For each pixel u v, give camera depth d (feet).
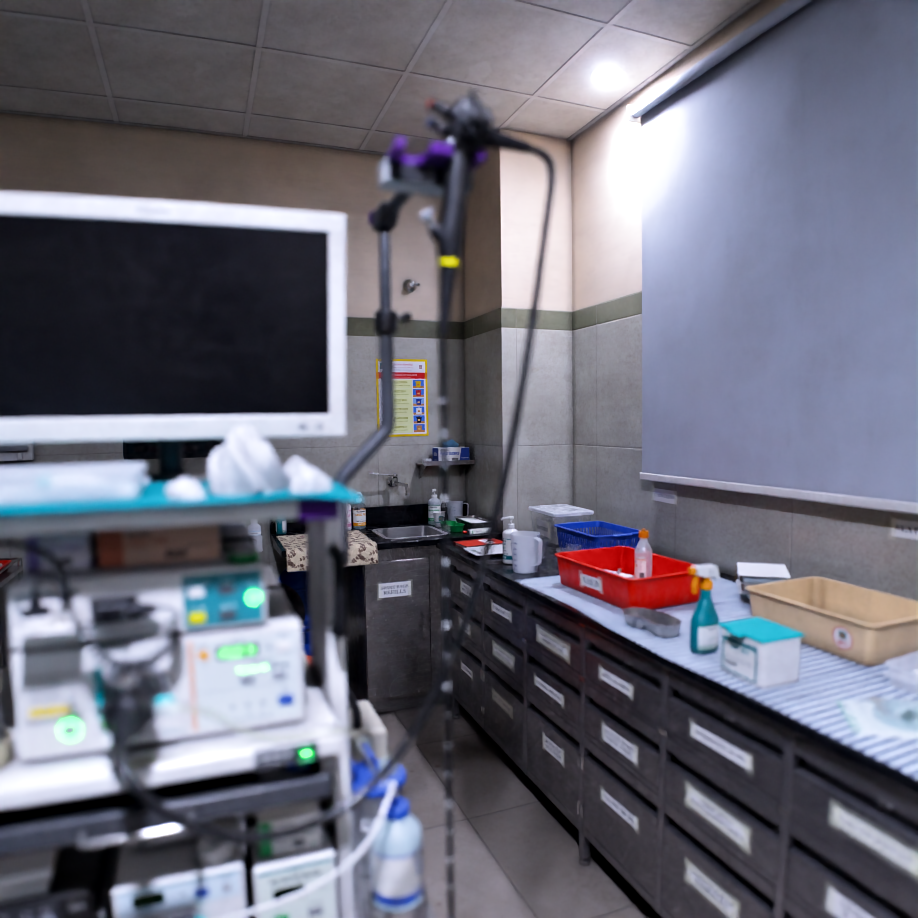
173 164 10.460
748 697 4.520
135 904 3.036
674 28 7.841
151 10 7.279
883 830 3.624
